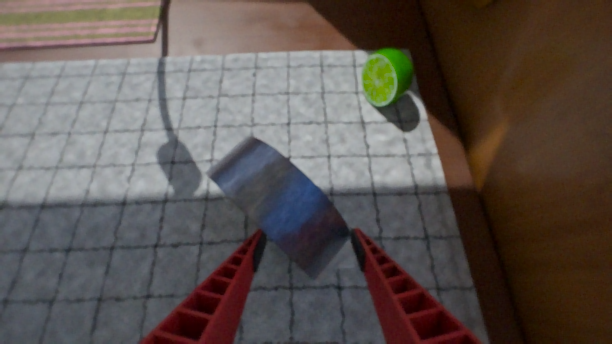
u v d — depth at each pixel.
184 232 0.218
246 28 0.320
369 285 0.115
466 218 0.222
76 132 0.260
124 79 0.286
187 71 0.289
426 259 0.205
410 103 0.265
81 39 0.313
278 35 0.314
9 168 0.246
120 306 0.197
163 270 0.207
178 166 0.243
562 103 0.157
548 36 0.164
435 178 0.232
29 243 0.218
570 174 0.154
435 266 0.203
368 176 0.234
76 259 0.212
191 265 0.208
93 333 0.191
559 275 0.163
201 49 0.307
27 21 0.329
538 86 0.172
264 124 0.259
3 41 0.315
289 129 0.256
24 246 0.217
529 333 0.188
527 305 0.189
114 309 0.197
